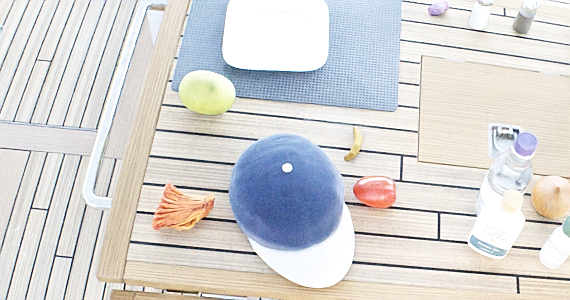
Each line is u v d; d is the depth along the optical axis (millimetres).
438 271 1177
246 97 1237
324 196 1096
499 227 1122
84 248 1772
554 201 1226
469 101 1352
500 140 1345
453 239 1210
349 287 1126
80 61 2020
